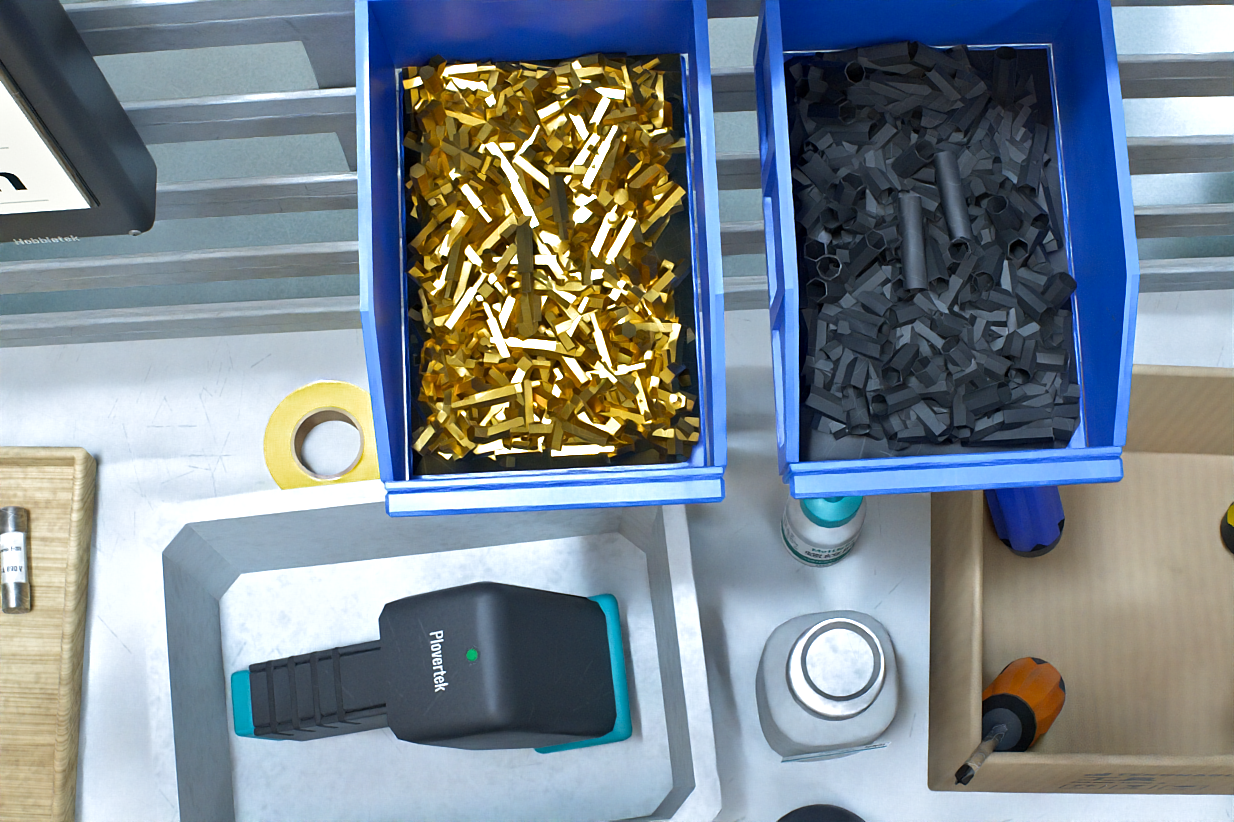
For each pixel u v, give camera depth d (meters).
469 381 0.628
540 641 0.840
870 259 0.624
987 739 0.773
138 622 0.931
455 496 0.609
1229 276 0.894
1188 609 0.918
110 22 0.610
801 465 0.607
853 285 0.633
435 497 0.609
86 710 0.919
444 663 0.822
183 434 0.957
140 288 1.777
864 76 0.631
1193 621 0.916
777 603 0.928
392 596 0.925
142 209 0.672
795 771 0.906
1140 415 0.880
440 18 0.616
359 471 0.931
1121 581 0.923
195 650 0.880
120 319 0.889
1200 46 1.827
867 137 0.632
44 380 0.966
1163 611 0.918
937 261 0.628
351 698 0.851
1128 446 0.932
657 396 0.631
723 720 0.913
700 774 0.823
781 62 0.590
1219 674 0.909
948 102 0.644
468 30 0.629
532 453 0.634
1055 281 0.621
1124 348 0.591
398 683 0.830
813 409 0.628
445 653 0.823
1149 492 0.935
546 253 0.635
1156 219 0.820
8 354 0.970
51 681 0.917
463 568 0.929
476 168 0.644
